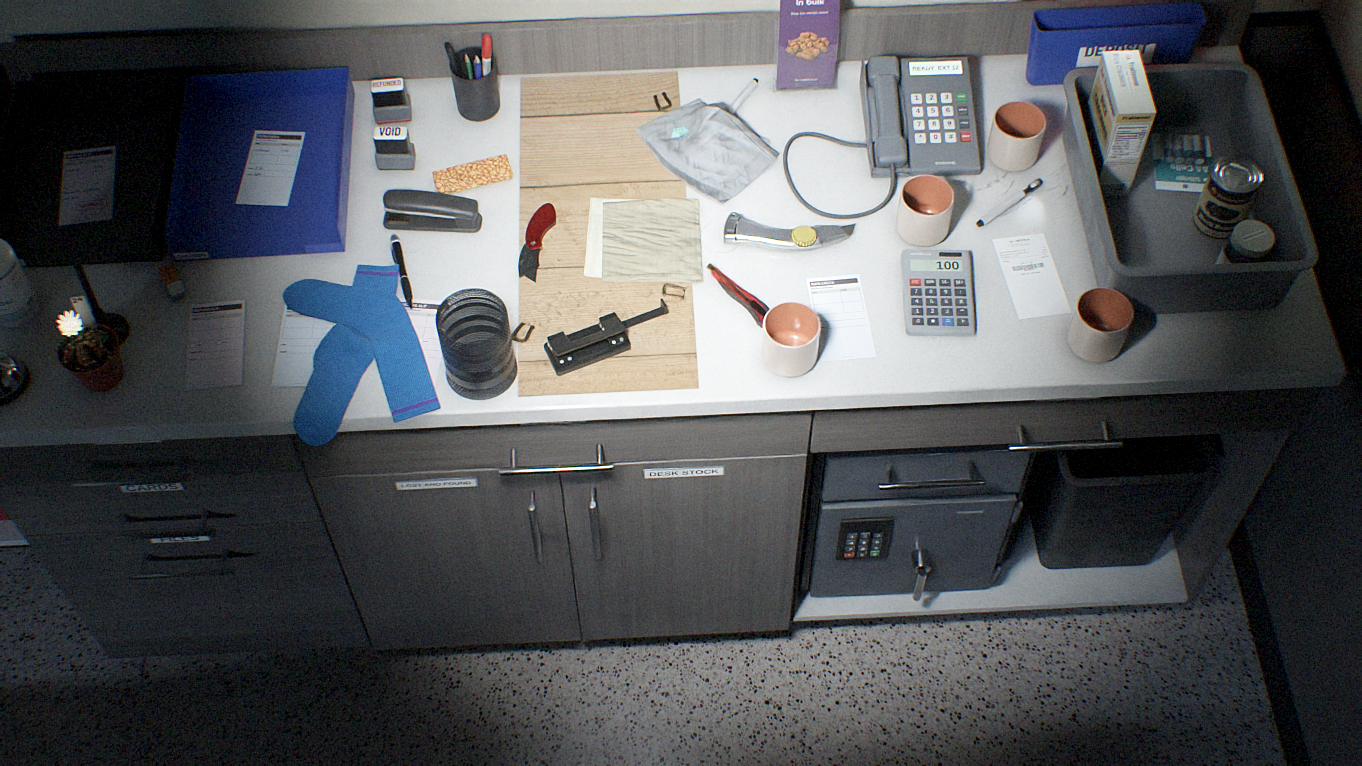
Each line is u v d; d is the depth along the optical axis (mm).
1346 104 2597
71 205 2505
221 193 2518
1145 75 2393
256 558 2672
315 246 2442
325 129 2591
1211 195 2397
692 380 2324
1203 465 2789
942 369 2335
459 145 2577
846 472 2637
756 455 2495
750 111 2615
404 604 2835
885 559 2894
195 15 2578
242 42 2571
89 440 2306
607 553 2720
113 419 2293
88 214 2495
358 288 2410
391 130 2495
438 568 2733
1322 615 2779
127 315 2394
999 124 2550
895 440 2471
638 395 2312
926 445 2488
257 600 2794
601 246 2453
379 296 2402
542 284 2421
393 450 2421
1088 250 2454
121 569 2679
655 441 2438
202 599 2781
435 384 2323
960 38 2645
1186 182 2519
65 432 2286
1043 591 3026
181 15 2576
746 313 2391
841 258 2448
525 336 2362
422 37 2582
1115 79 2389
